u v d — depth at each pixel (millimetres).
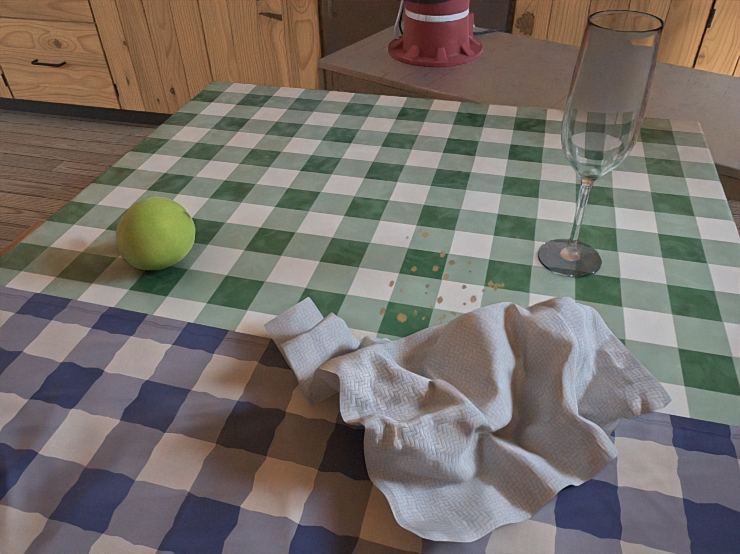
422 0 1215
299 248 590
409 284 543
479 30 1437
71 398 450
